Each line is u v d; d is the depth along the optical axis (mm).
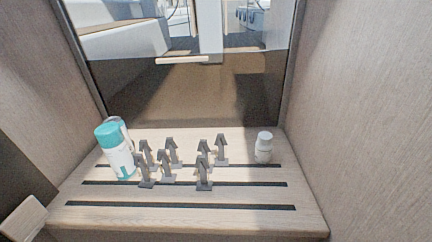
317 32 445
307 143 514
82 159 660
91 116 708
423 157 210
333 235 396
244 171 561
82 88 667
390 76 250
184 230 440
